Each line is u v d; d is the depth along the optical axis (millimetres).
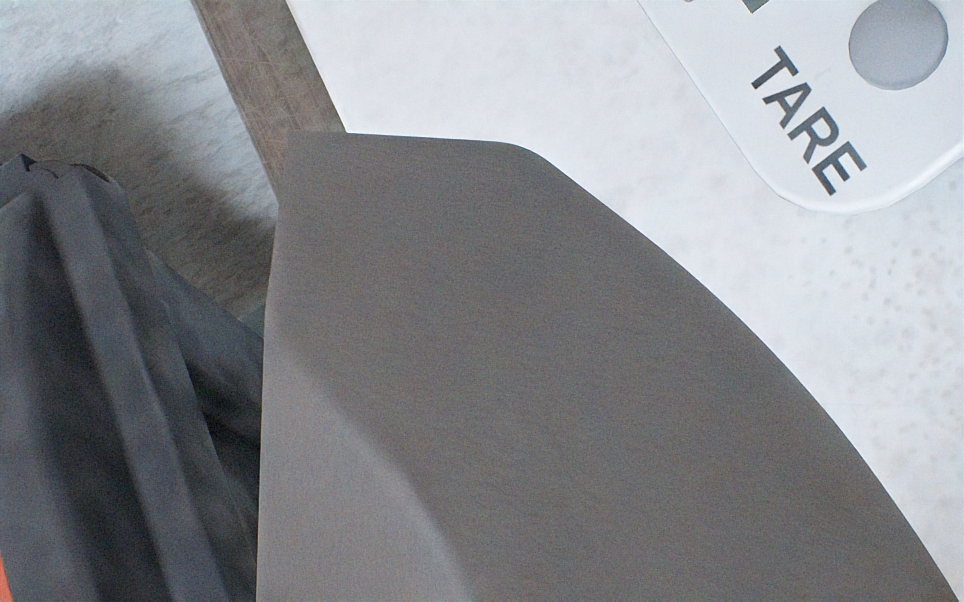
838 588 87
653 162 474
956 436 427
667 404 99
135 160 1376
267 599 110
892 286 442
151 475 1036
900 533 92
